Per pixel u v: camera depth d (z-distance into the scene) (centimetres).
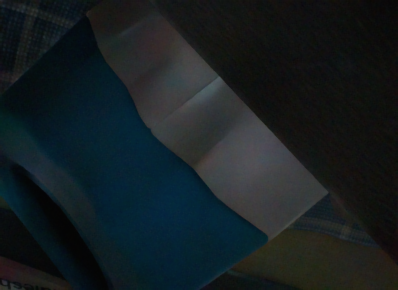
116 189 10.1
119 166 10.0
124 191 10.1
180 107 10.1
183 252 10.4
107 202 10.1
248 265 40.6
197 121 10.1
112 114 10.3
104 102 10.4
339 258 42.0
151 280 10.4
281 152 10.5
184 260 10.4
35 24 32.3
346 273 42.5
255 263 40.7
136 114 10.2
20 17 32.0
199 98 10.1
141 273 10.3
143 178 10.1
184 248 10.3
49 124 10.4
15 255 36.5
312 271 41.9
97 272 13.9
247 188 10.4
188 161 10.3
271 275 41.3
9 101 10.9
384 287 43.7
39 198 14.1
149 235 10.2
